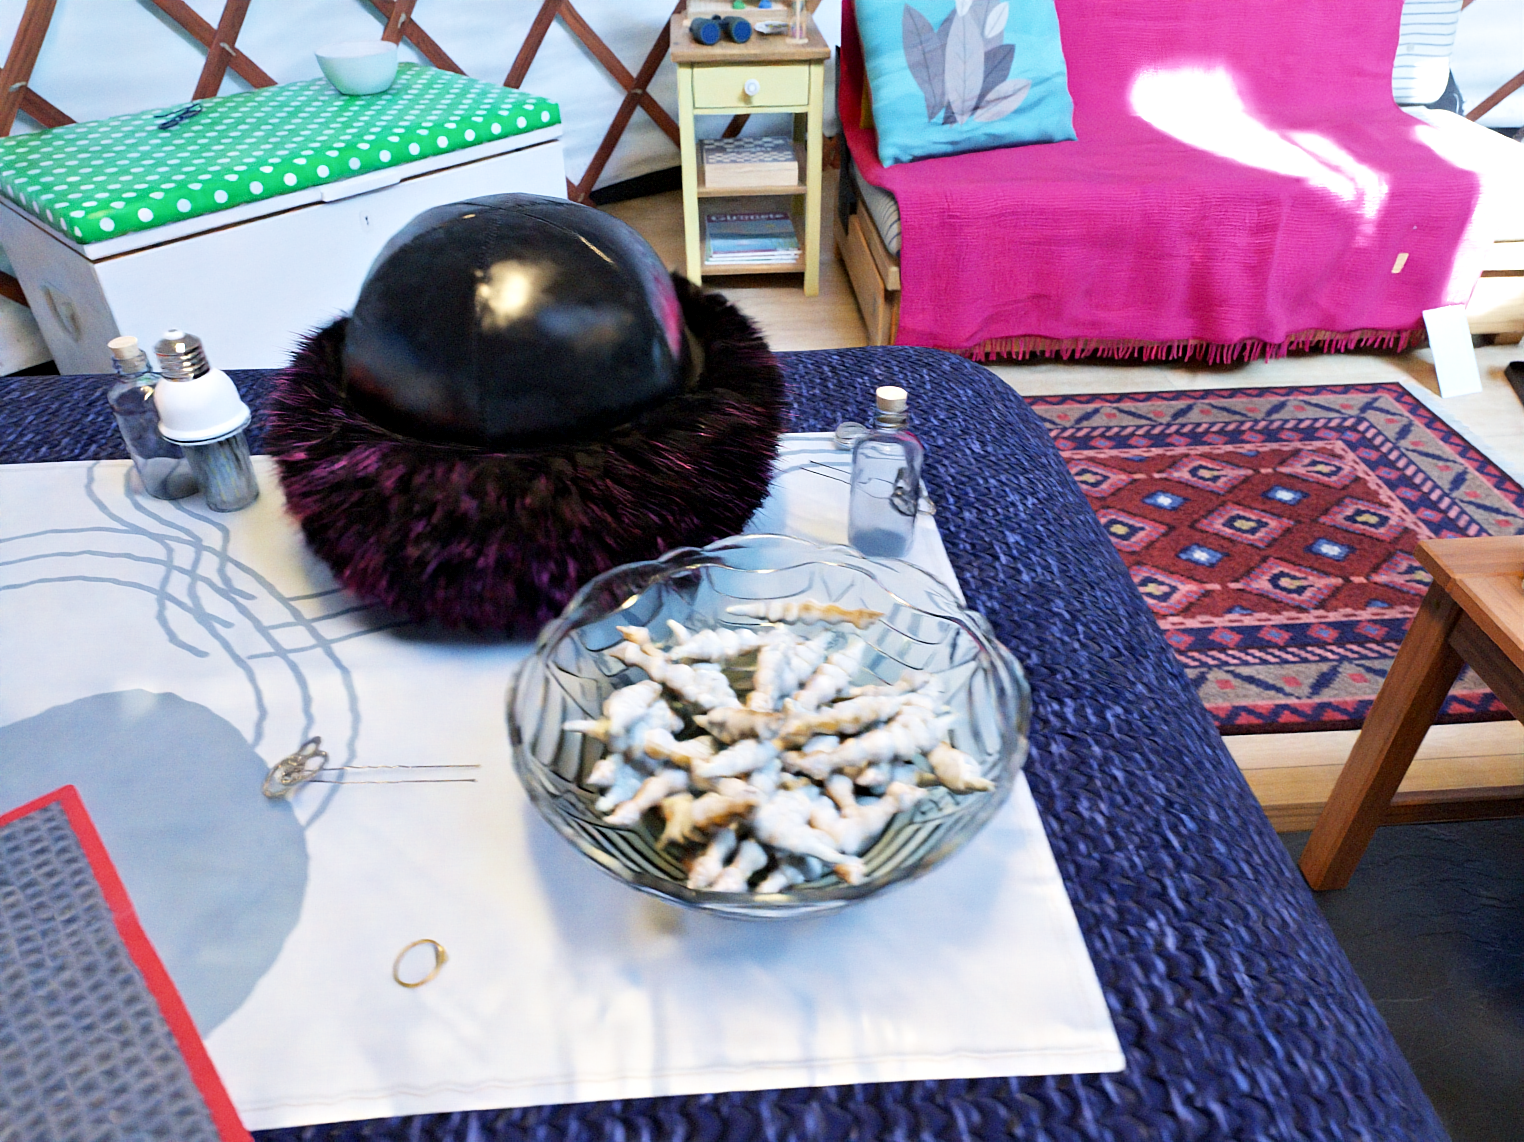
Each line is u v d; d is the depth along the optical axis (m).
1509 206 1.997
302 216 1.713
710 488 0.550
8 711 0.521
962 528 0.642
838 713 0.444
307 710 0.521
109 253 1.528
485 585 0.524
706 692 0.475
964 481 0.685
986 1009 0.393
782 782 0.443
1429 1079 0.996
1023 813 0.466
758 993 0.399
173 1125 0.359
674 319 0.569
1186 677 0.606
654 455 0.513
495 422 0.512
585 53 2.778
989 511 0.659
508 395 0.509
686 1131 0.360
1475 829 1.228
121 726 0.514
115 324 1.584
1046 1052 0.380
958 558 0.618
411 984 0.400
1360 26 2.360
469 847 0.454
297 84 2.082
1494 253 2.056
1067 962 0.408
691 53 2.150
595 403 0.526
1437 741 1.352
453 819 0.467
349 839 0.458
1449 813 1.110
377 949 0.415
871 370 0.812
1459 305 2.113
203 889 0.438
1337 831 1.108
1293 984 0.415
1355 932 1.121
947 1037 0.385
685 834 0.405
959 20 2.023
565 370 0.515
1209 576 1.622
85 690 0.528
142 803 0.475
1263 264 1.982
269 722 0.515
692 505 0.543
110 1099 0.367
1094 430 1.980
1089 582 0.618
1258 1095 0.370
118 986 0.399
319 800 0.476
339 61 1.943
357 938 0.419
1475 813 1.113
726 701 0.470
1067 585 0.607
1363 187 1.974
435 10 2.494
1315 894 1.159
